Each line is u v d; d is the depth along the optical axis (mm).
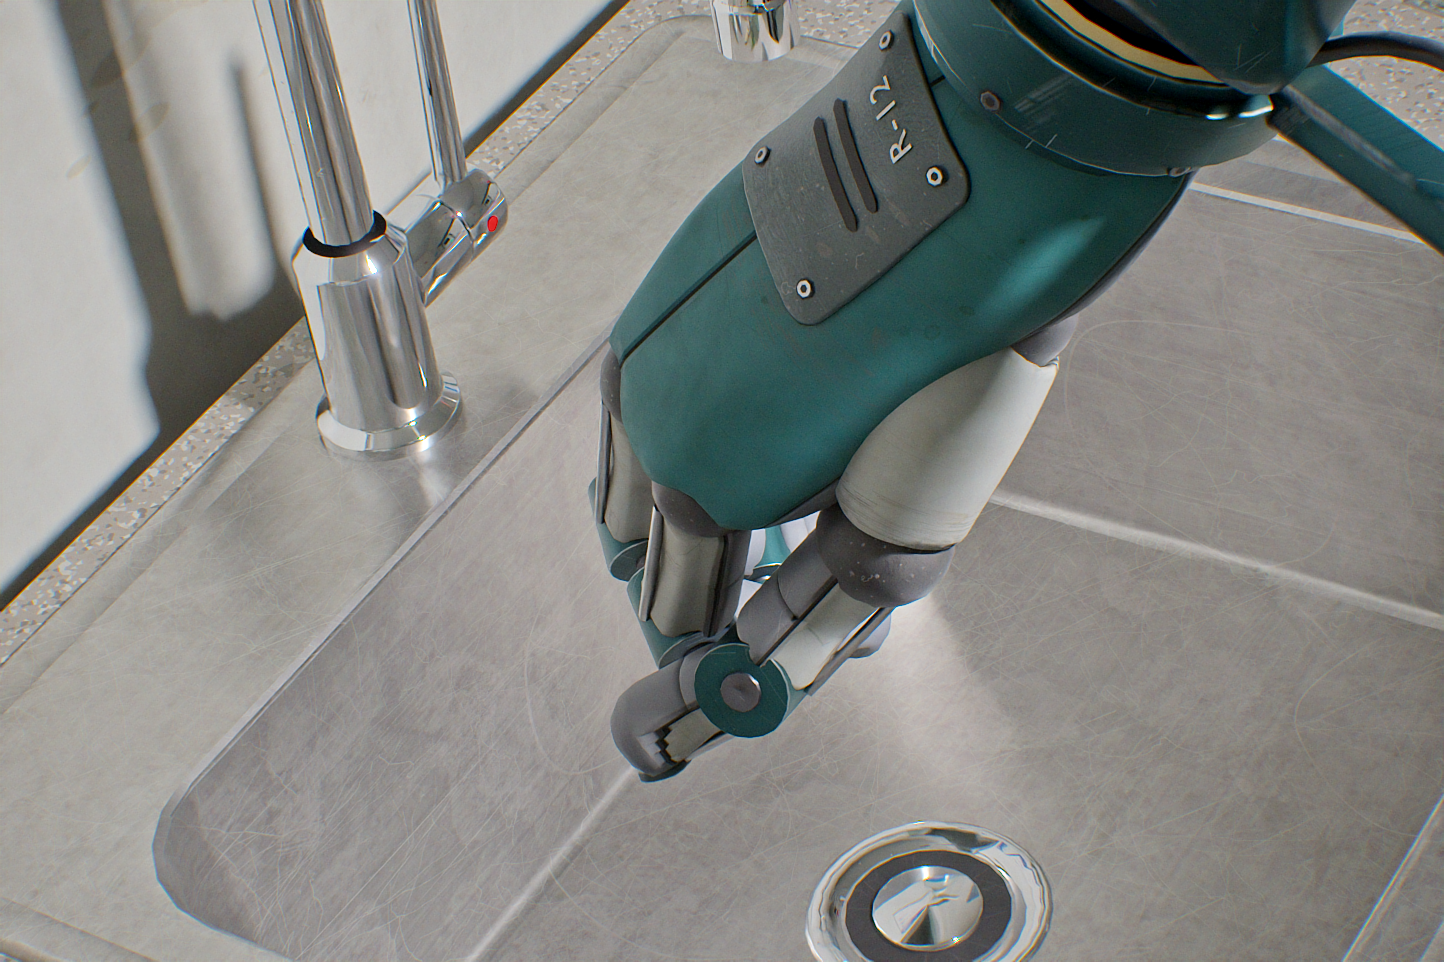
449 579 1266
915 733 1384
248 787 1192
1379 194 492
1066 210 519
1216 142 505
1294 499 1399
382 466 1279
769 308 547
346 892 1250
